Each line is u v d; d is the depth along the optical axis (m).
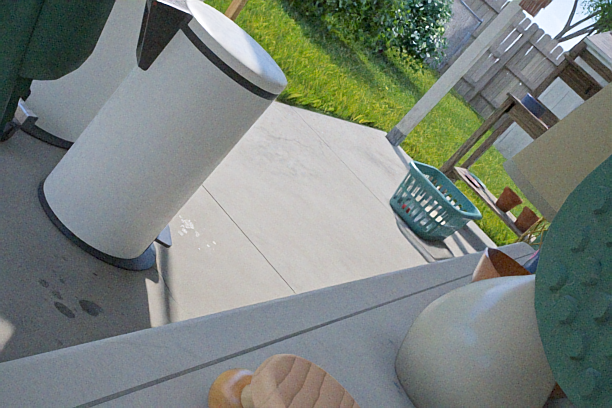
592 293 0.083
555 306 0.086
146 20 1.895
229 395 0.413
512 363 0.595
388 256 3.751
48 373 0.365
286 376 0.359
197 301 2.162
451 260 1.085
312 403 0.357
